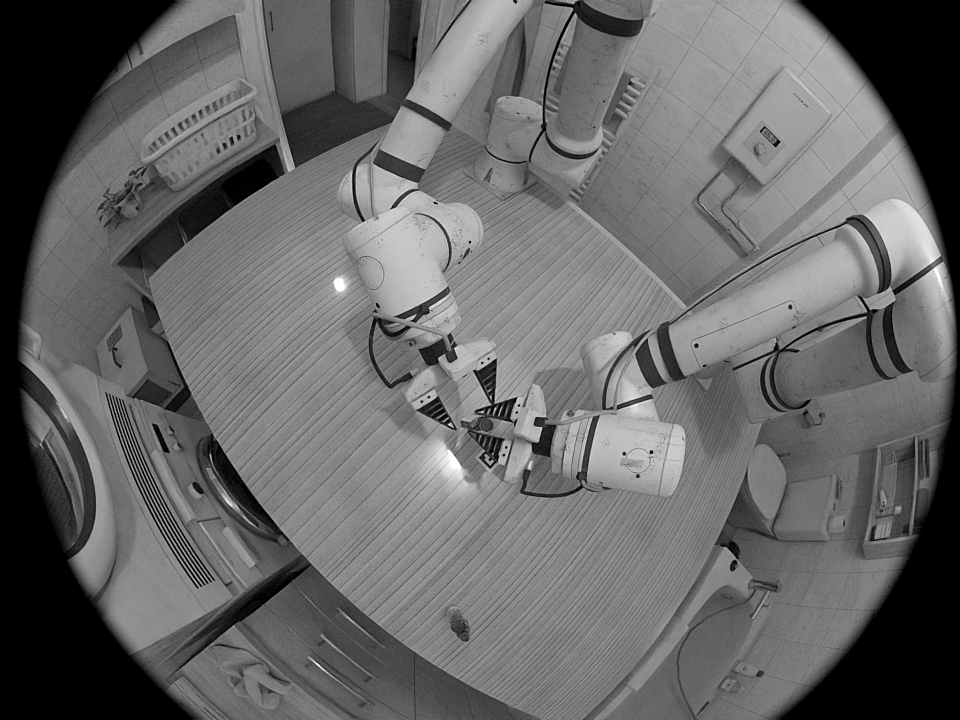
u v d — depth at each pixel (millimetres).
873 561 467
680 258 1439
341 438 653
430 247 382
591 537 677
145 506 335
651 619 610
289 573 1094
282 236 798
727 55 611
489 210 973
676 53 751
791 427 1393
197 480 607
